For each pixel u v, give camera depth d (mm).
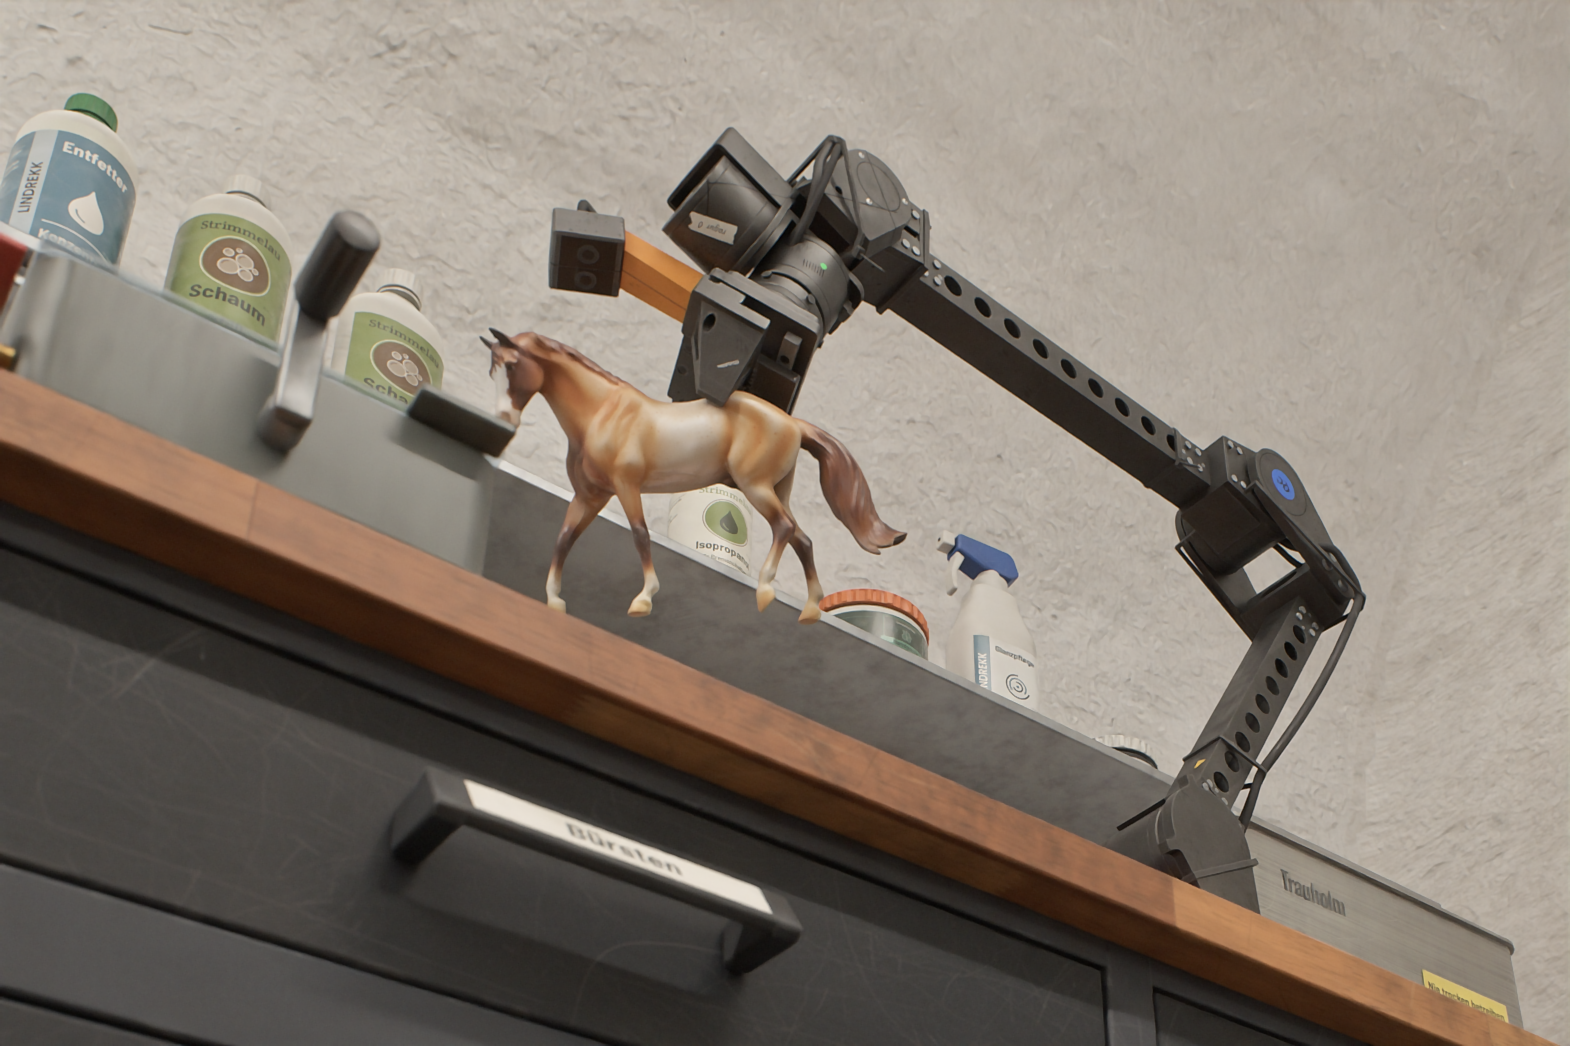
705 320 1064
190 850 630
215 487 658
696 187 1140
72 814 609
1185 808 1180
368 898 665
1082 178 1925
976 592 1756
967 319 1274
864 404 1841
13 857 592
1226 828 1204
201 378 684
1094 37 1884
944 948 838
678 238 1134
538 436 1640
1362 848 2209
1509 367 2238
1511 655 2119
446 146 1601
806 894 798
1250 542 1443
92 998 589
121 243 1295
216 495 657
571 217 1123
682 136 1706
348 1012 642
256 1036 618
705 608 1500
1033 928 880
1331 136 2054
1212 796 1207
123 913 606
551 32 1630
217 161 1497
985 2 1824
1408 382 2213
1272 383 2119
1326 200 2083
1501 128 2135
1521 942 1991
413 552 702
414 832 662
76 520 645
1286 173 2047
